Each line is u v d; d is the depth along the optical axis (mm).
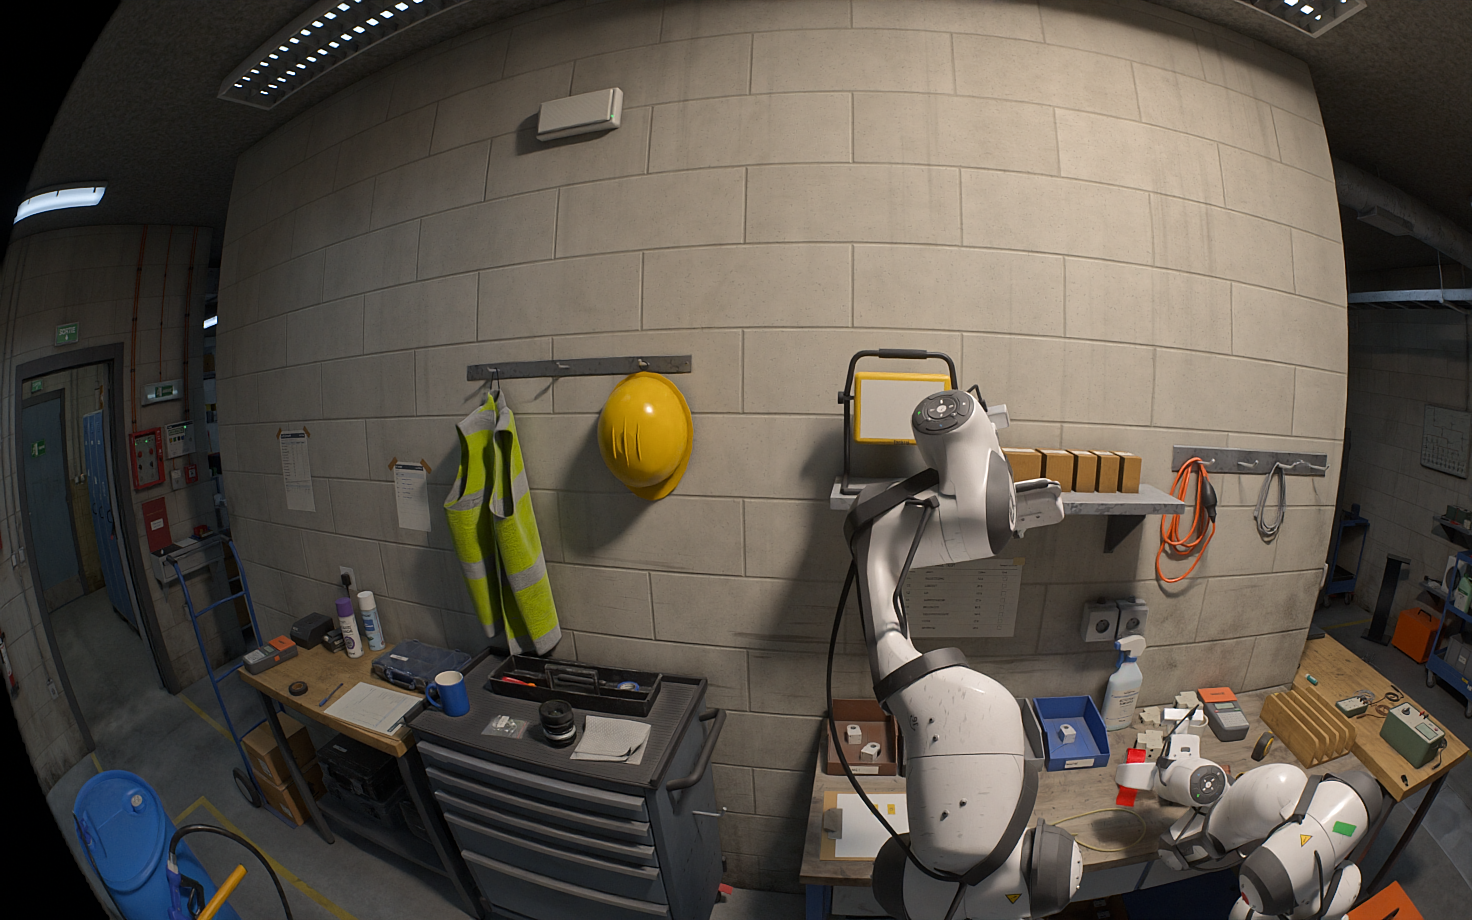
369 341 1495
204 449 2301
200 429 2255
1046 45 1194
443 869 1375
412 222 1417
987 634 1479
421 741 1165
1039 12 1173
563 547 1540
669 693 1482
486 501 1486
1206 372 1310
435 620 1638
